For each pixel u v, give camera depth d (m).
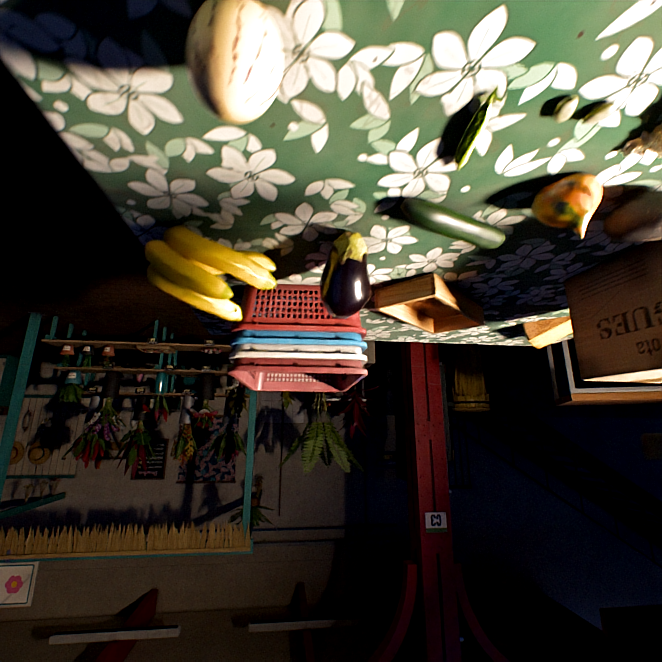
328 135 0.404
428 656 2.978
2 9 0.284
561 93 0.350
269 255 0.689
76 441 4.211
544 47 0.308
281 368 0.752
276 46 0.261
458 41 0.305
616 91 0.349
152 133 0.404
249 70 0.248
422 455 3.390
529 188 0.491
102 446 4.219
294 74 0.335
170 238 0.563
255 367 0.749
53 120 0.388
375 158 0.439
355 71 0.331
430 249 0.662
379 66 0.327
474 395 3.651
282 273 0.771
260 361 0.764
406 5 0.279
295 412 6.695
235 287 0.849
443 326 1.028
